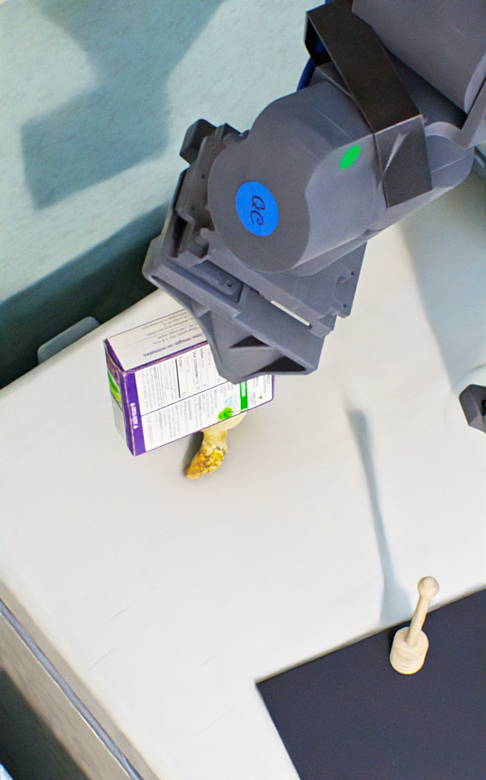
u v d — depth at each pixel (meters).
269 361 0.951
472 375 1.241
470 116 0.785
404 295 1.271
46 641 1.154
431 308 1.266
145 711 1.114
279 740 1.108
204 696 1.121
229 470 1.198
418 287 1.274
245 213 0.785
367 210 0.792
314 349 0.917
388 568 1.168
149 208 1.374
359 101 0.777
